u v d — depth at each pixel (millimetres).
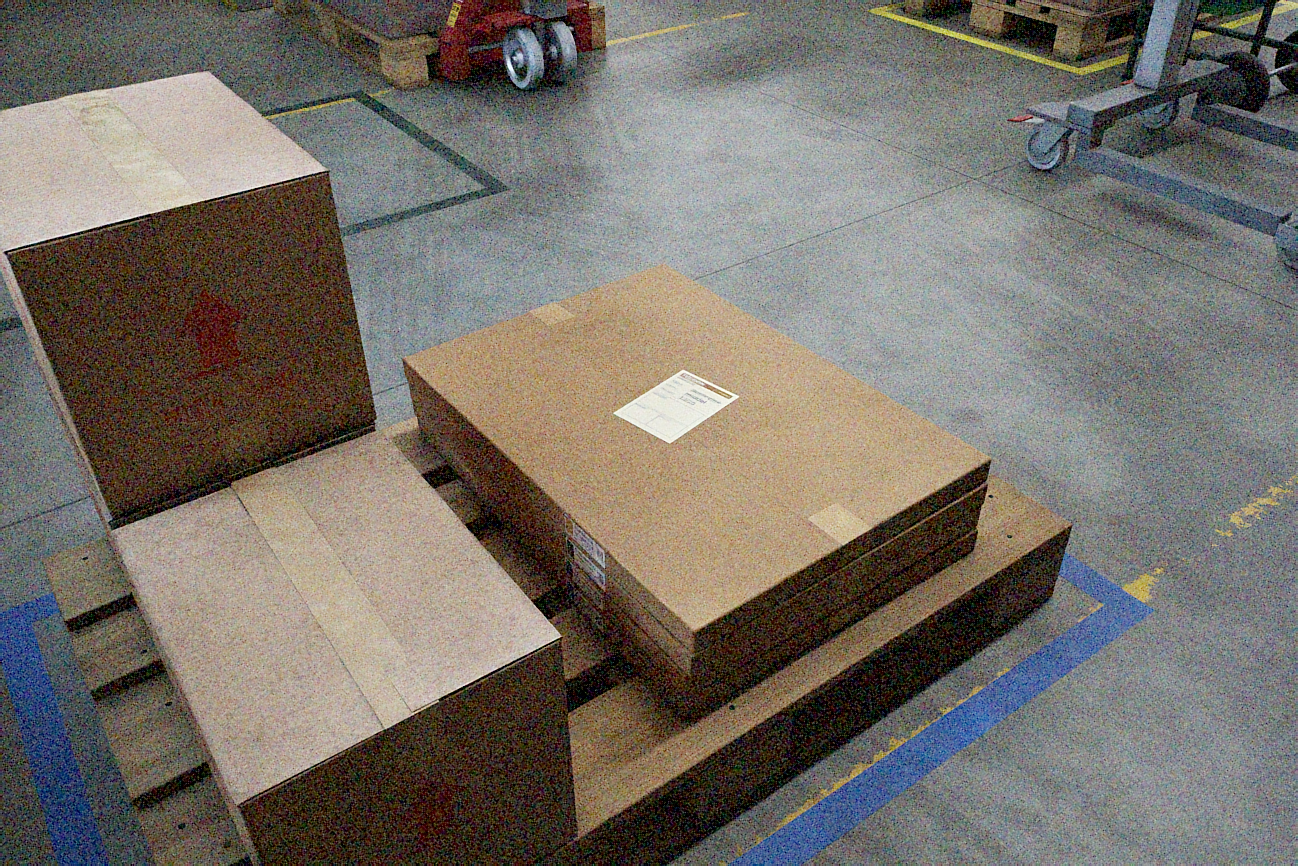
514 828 1036
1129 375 2063
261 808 821
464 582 996
